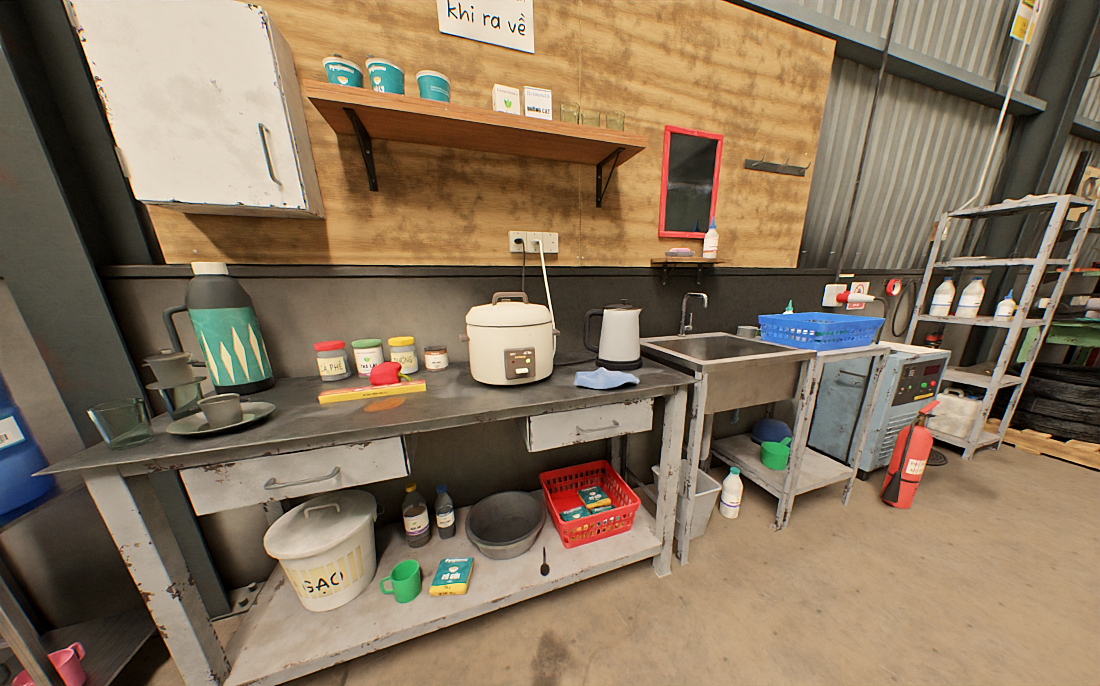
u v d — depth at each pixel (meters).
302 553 0.863
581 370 1.149
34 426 0.912
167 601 0.694
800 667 0.956
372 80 0.853
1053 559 1.313
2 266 0.747
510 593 1.018
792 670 0.949
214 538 1.137
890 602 1.145
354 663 0.975
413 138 1.006
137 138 0.744
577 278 1.351
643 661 0.974
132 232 0.931
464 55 1.030
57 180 0.745
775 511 1.594
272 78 0.793
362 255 1.073
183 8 0.718
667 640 1.030
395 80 0.859
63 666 0.776
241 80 0.776
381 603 0.989
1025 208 1.907
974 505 1.625
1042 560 1.309
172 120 0.755
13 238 0.742
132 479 0.633
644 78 1.237
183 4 0.717
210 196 0.809
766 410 1.987
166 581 0.684
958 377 2.027
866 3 1.616
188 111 0.760
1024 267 2.912
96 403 0.861
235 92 0.778
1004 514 1.562
